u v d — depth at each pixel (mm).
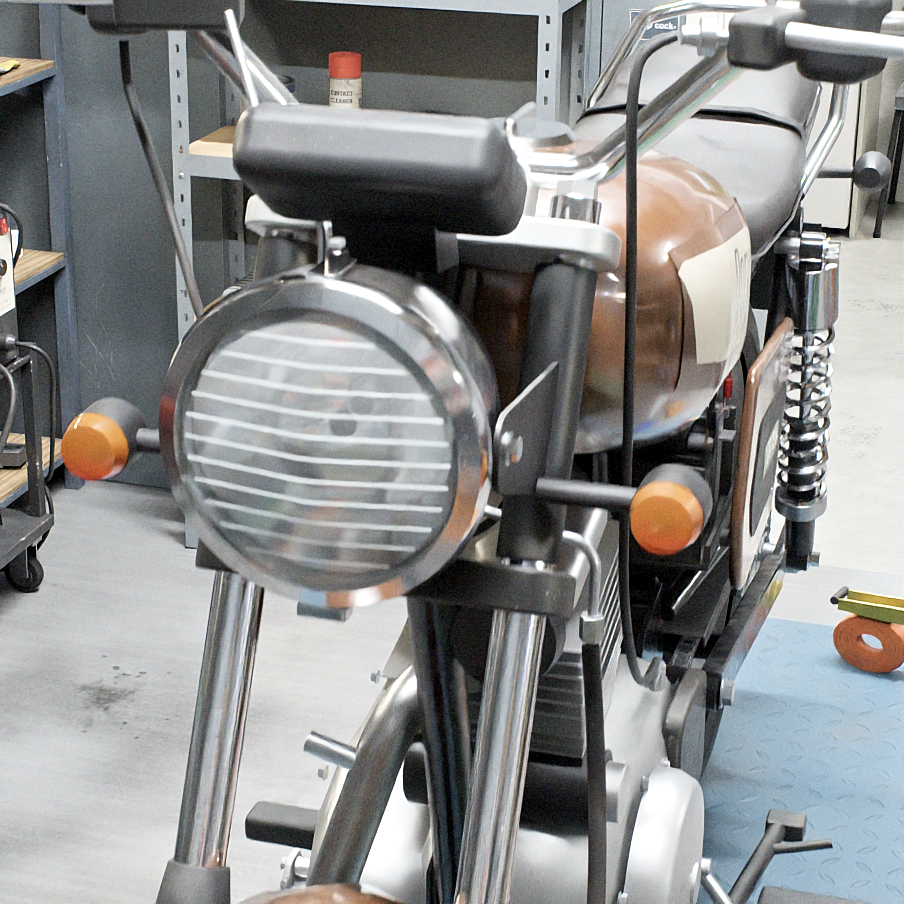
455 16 4220
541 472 1172
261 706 3825
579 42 4154
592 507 1155
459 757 1401
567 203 1196
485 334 1283
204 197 4515
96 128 4532
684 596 1880
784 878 2290
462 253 1237
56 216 4559
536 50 4196
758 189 1890
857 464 5004
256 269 1242
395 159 1083
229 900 1222
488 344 1285
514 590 1169
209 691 1219
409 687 1421
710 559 1823
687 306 1331
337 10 4286
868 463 5011
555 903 1518
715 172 1933
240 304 1061
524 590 1168
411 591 1100
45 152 4587
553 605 1171
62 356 4675
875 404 5404
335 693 3876
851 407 5380
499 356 1289
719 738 2582
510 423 1088
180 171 4192
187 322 4301
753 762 2527
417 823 1593
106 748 3672
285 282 1055
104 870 3308
